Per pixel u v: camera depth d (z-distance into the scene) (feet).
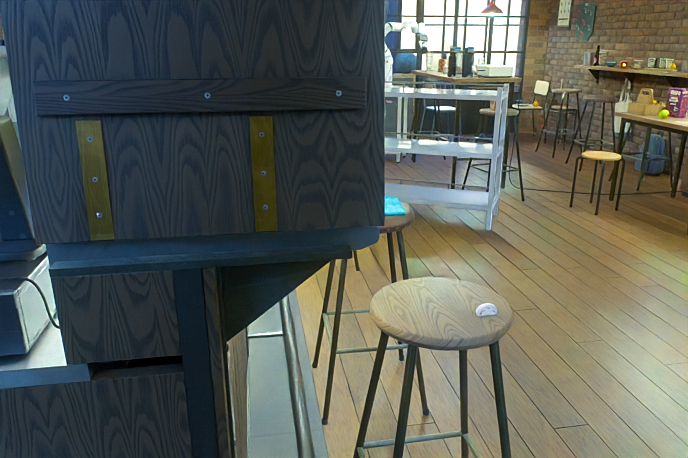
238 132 2.623
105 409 2.925
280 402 7.173
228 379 3.118
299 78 2.573
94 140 2.521
